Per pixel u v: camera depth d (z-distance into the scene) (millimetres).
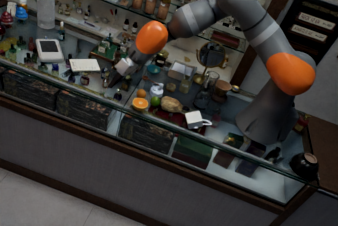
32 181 1921
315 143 1555
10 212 1746
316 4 2216
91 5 2710
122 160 1581
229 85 1592
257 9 1176
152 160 1509
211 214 1653
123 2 2398
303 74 1189
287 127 1459
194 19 1227
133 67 1356
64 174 1803
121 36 2598
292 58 1196
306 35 2327
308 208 1456
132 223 1880
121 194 1772
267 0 2220
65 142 1615
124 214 1886
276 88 1374
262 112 1383
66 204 1864
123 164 1599
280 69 1210
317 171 1327
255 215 1556
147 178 1616
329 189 1328
